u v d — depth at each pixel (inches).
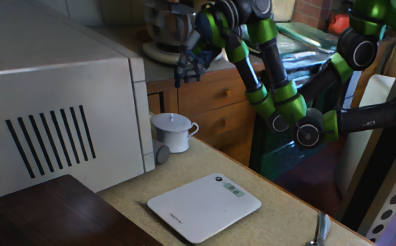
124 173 27.32
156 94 47.37
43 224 18.54
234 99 62.89
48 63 18.75
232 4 27.29
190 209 26.97
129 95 23.76
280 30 83.66
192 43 27.07
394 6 37.83
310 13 95.06
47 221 18.76
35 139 20.08
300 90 45.69
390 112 34.27
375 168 51.94
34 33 21.38
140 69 23.36
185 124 32.43
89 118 22.21
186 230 25.15
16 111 18.44
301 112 34.94
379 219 54.70
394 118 34.44
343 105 92.84
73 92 20.43
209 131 61.90
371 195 53.87
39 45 20.22
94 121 22.62
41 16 23.91
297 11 96.99
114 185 27.93
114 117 23.73
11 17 22.44
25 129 19.31
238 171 33.87
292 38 82.77
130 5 58.35
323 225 30.06
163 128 31.01
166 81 46.33
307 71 76.25
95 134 23.22
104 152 24.63
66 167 22.76
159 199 26.96
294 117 35.16
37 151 20.57
